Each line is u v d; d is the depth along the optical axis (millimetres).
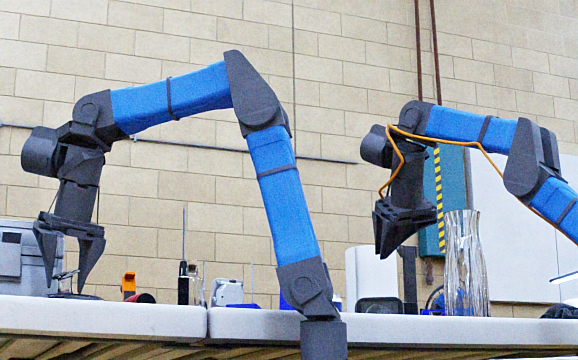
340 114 7814
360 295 2008
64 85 6924
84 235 1338
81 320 1198
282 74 7694
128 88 1370
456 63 8448
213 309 1278
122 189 6899
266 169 1300
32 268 1427
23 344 1417
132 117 1356
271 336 1298
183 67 7355
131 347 1454
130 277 1862
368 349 1410
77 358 1547
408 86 8166
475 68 8522
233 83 1321
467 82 8442
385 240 1661
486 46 8647
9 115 6696
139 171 6988
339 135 7762
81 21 7111
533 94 8727
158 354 1512
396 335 1374
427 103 1600
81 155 1348
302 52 7825
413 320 1391
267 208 1287
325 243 7449
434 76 8311
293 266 1248
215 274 7016
